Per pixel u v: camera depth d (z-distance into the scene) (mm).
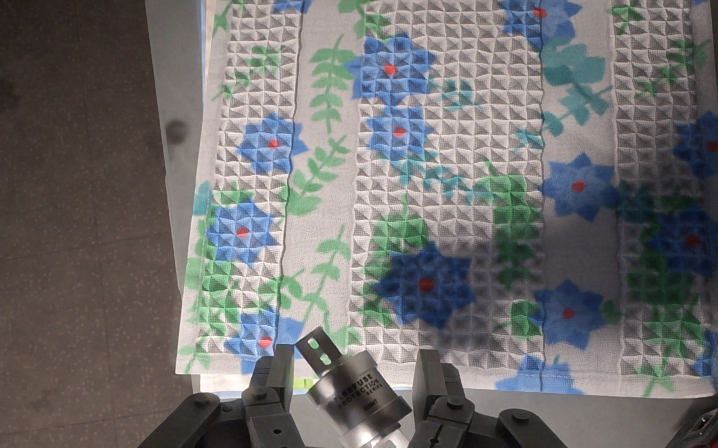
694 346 274
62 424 1228
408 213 300
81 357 1253
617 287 282
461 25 319
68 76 1401
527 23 315
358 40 323
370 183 306
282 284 299
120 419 1217
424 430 171
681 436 266
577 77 306
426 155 305
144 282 1273
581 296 282
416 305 290
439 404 191
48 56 1419
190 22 354
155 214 1304
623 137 296
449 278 291
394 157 307
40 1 1454
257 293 300
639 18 309
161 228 1295
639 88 301
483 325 284
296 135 316
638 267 282
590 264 285
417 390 222
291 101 320
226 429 200
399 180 304
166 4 358
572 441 283
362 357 222
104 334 1259
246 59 328
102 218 1315
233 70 328
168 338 1242
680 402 281
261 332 295
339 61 322
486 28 317
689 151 291
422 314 289
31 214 1336
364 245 299
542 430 177
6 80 1417
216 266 305
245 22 333
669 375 274
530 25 314
